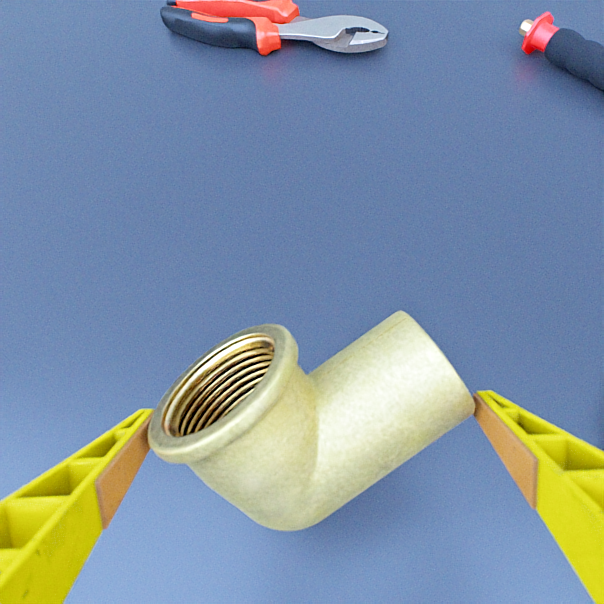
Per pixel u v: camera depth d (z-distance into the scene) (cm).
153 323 29.3
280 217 32.1
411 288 28.4
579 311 26.5
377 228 30.7
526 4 39.9
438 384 12.3
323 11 42.8
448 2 41.3
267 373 11.6
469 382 25.3
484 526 22.0
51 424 26.9
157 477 24.8
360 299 28.4
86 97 40.8
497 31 38.7
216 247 31.5
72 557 9.2
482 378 25.3
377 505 23.0
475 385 25.2
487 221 30.0
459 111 34.9
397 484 23.3
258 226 31.9
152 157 36.3
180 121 37.9
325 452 12.3
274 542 22.7
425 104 35.6
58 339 29.5
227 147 35.9
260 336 13.7
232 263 30.7
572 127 32.9
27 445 26.5
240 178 34.2
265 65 40.1
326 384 13.0
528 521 21.9
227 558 22.6
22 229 34.3
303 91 37.9
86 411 27.0
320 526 22.8
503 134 33.3
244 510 12.8
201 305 29.5
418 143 33.8
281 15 40.4
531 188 30.8
